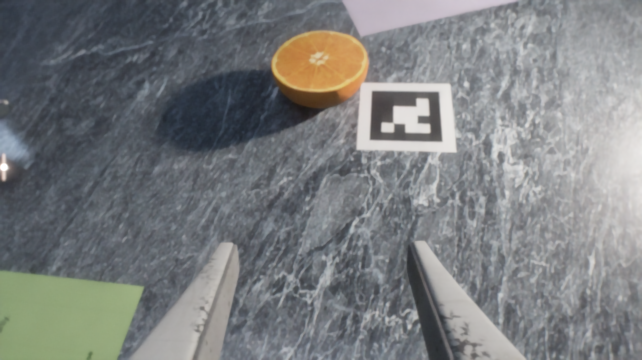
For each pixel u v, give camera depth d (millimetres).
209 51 426
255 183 336
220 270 123
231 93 392
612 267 281
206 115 379
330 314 276
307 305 281
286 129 364
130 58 428
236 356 266
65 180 350
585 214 302
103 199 337
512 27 415
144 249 311
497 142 342
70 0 491
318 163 342
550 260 286
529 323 265
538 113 355
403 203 317
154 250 310
